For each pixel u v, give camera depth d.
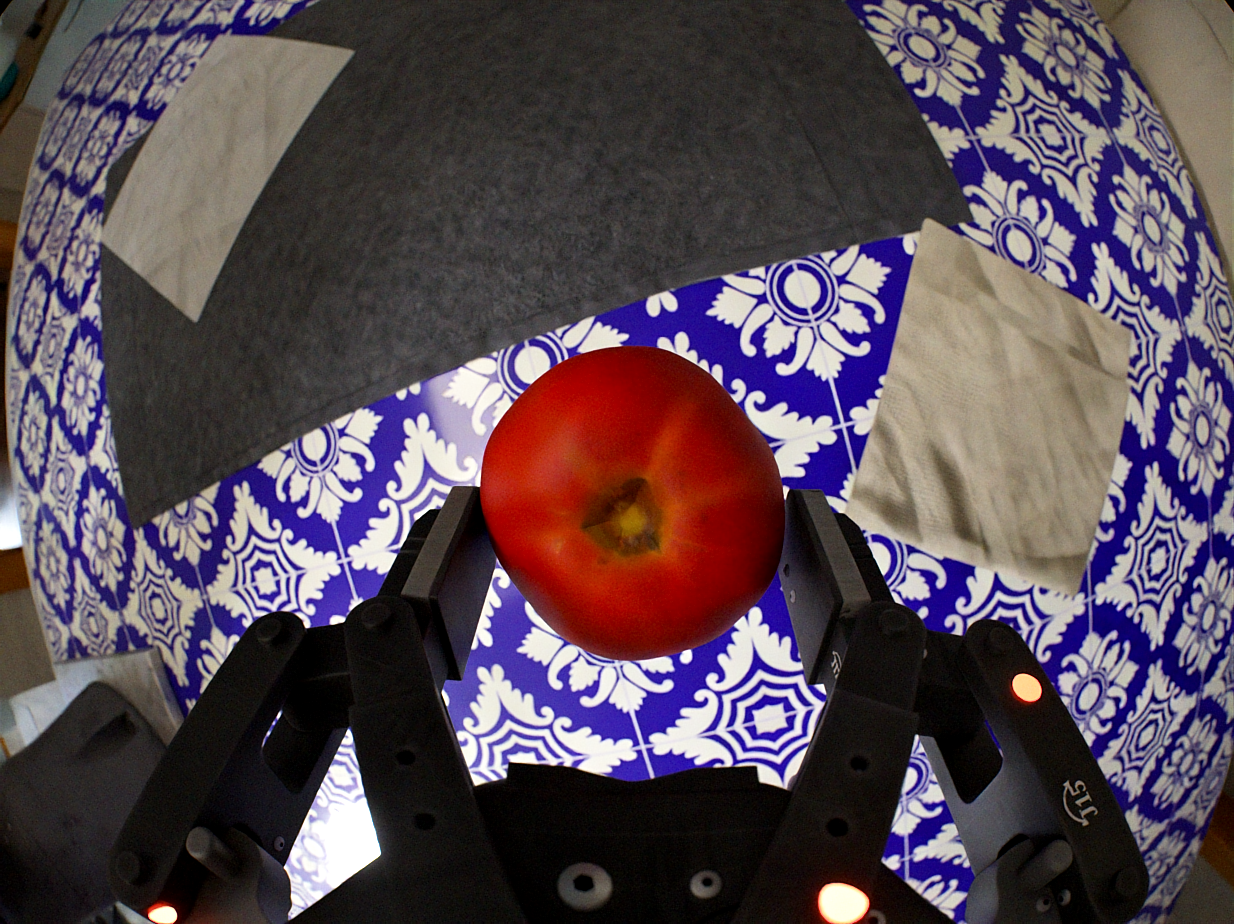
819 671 0.097
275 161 0.331
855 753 0.057
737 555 0.100
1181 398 0.263
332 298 0.330
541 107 0.306
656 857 0.053
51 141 0.396
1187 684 0.268
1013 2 0.255
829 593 0.091
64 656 0.415
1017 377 0.280
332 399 0.334
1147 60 0.251
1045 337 0.277
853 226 0.289
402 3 0.313
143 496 0.365
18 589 0.796
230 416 0.346
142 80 0.361
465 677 0.337
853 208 0.288
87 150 0.377
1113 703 0.281
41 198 0.396
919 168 0.280
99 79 0.377
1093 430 0.273
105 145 0.371
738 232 0.297
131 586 0.380
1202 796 0.261
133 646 0.386
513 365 0.322
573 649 0.327
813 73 0.283
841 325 0.297
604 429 0.096
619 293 0.308
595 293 0.309
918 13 0.271
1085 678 0.285
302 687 0.078
